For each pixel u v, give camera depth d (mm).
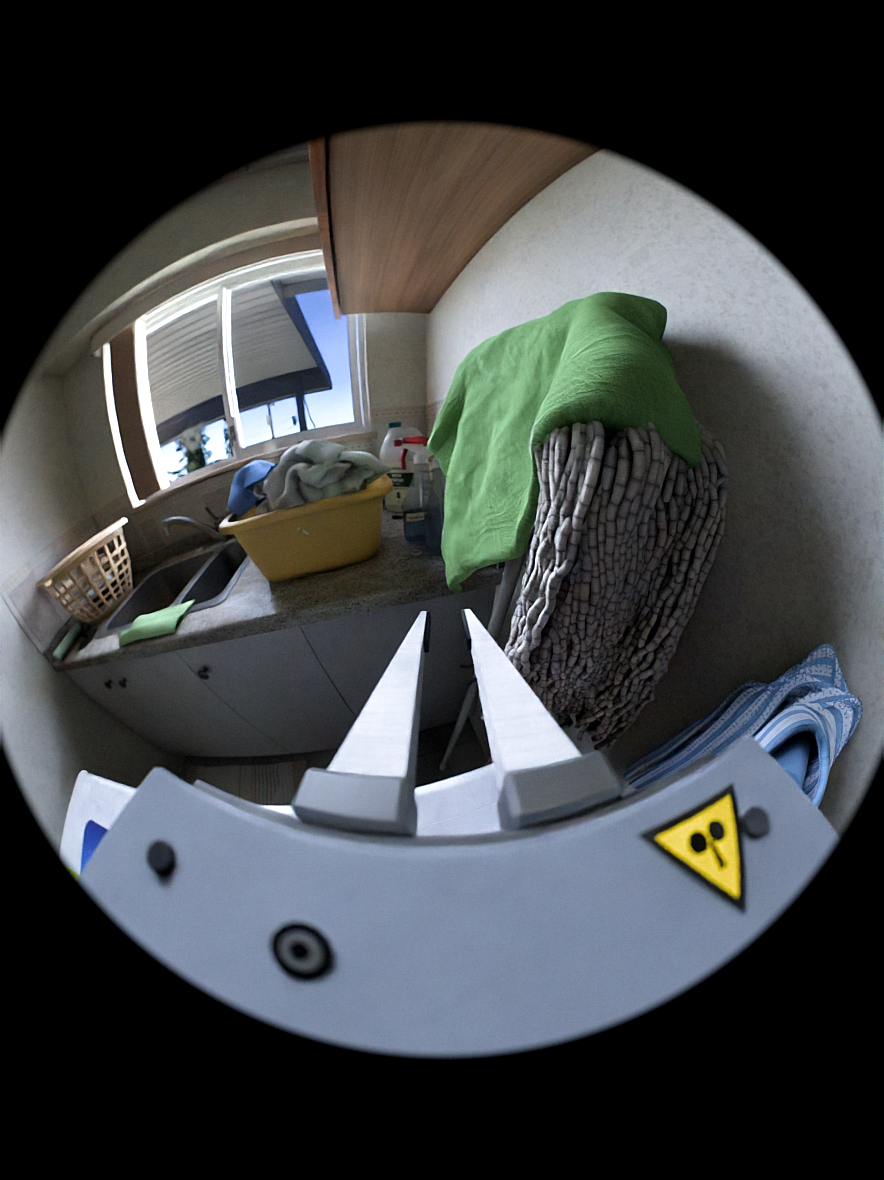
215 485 654
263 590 470
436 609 562
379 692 69
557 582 122
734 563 112
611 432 102
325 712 679
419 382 715
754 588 96
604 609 128
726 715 84
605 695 169
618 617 130
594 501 97
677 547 108
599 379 72
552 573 121
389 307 445
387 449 708
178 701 462
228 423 615
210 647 415
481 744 998
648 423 68
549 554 124
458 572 283
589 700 182
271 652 483
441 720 939
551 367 136
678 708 171
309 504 386
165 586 646
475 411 234
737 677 110
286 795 740
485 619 637
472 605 591
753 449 71
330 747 843
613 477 84
